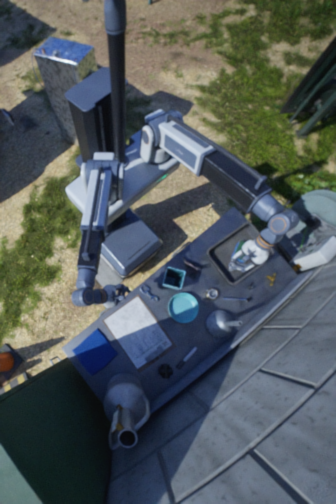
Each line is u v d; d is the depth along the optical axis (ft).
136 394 2.368
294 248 3.662
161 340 3.014
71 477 1.636
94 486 1.790
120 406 2.211
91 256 2.160
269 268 2.889
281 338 2.095
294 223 1.588
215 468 1.358
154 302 3.102
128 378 2.757
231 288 2.950
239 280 2.822
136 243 5.183
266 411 1.457
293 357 1.708
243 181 1.790
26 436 1.563
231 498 1.076
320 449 0.929
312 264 2.804
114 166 2.320
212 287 2.995
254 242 1.984
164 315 3.060
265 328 2.586
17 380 6.109
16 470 1.238
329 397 1.127
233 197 1.957
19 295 6.381
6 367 5.876
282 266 2.860
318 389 1.260
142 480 1.779
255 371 2.008
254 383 1.845
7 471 1.246
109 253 5.307
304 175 5.362
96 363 3.118
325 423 1.019
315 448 0.954
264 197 1.694
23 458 1.380
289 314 2.355
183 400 2.567
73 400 2.752
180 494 1.366
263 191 1.704
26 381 2.119
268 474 1.040
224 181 1.946
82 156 3.062
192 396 2.524
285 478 0.953
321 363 1.393
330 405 1.080
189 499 1.275
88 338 3.176
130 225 5.256
